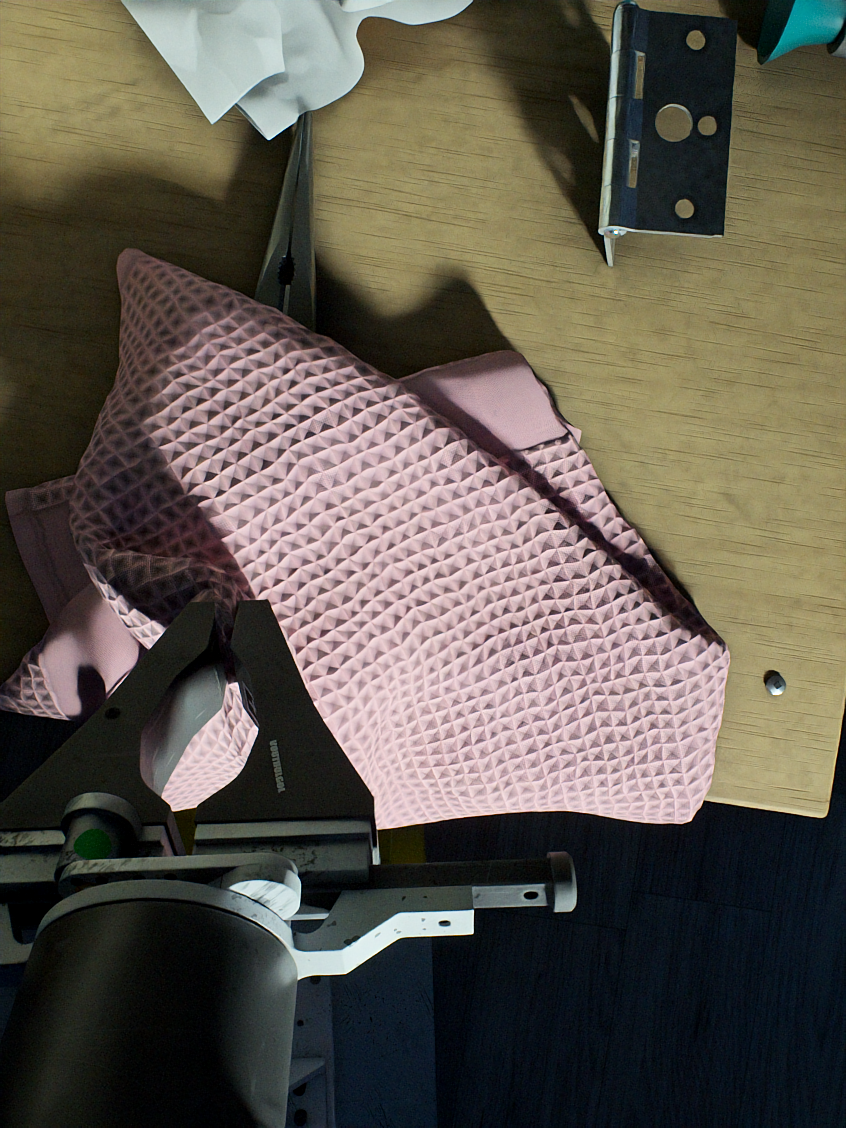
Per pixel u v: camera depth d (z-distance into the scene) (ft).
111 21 1.135
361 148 1.144
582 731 1.117
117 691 0.786
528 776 1.135
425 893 0.655
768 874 3.986
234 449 0.994
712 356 1.158
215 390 1.007
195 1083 0.502
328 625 1.014
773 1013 3.988
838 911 3.995
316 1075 2.294
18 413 1.133
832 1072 3.997
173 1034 0.515
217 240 1.140
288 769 0.715
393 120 1.145
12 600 1.134
